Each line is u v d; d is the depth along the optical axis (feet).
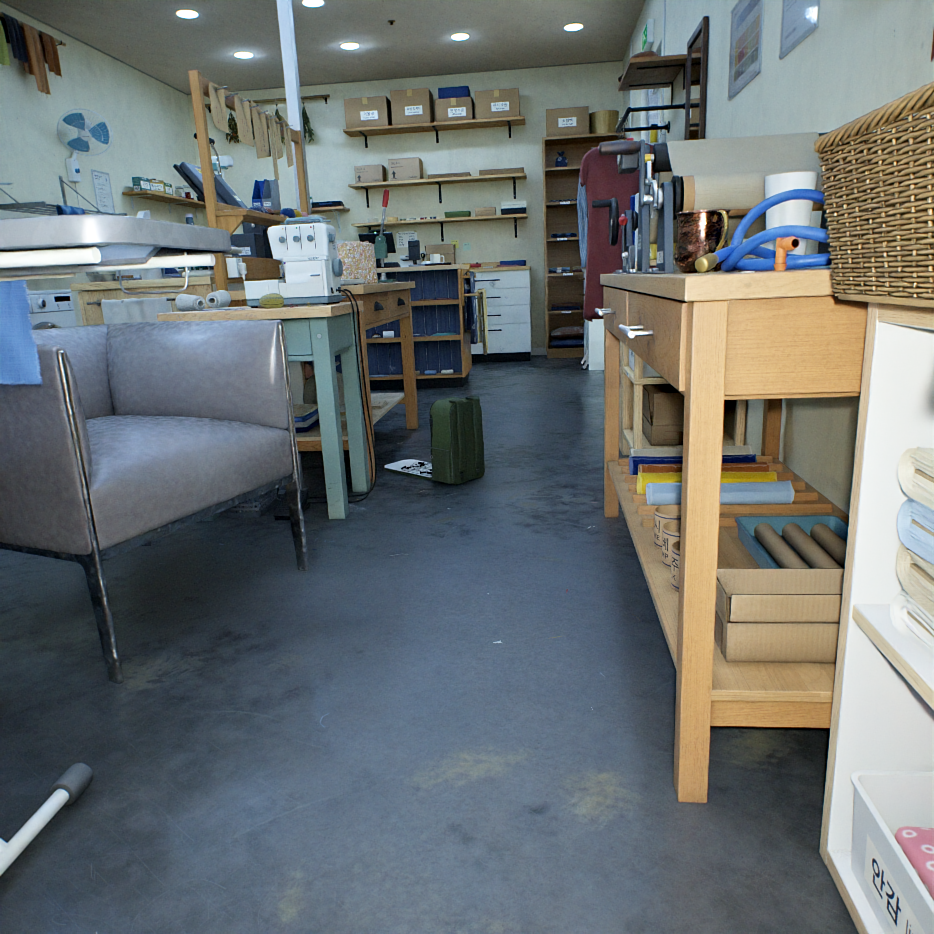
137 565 7.409
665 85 14.105
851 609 2.991
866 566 2.938
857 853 3.069
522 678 5.000
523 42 20.002
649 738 4.298
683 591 3.498
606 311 6.327
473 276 18.166
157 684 5.148
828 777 3.259
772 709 3.626
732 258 3.560
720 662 3.843
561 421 13.524
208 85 9.146
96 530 4.945
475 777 4.036
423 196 23.730
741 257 3.527
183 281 9.494
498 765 4.125
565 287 23.941
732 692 3.585
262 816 3.817
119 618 6.222
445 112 22.194
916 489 2.575
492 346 22.912
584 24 18.779
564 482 9.601
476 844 3.560
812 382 3.209
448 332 18.378
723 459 7.135
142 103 20.983
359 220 24.126
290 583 6.779
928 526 2.504
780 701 3.573
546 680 4.962
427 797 3.898
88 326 7.152
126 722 4.711
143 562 7.484
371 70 21.964
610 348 7.679
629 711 4.569
